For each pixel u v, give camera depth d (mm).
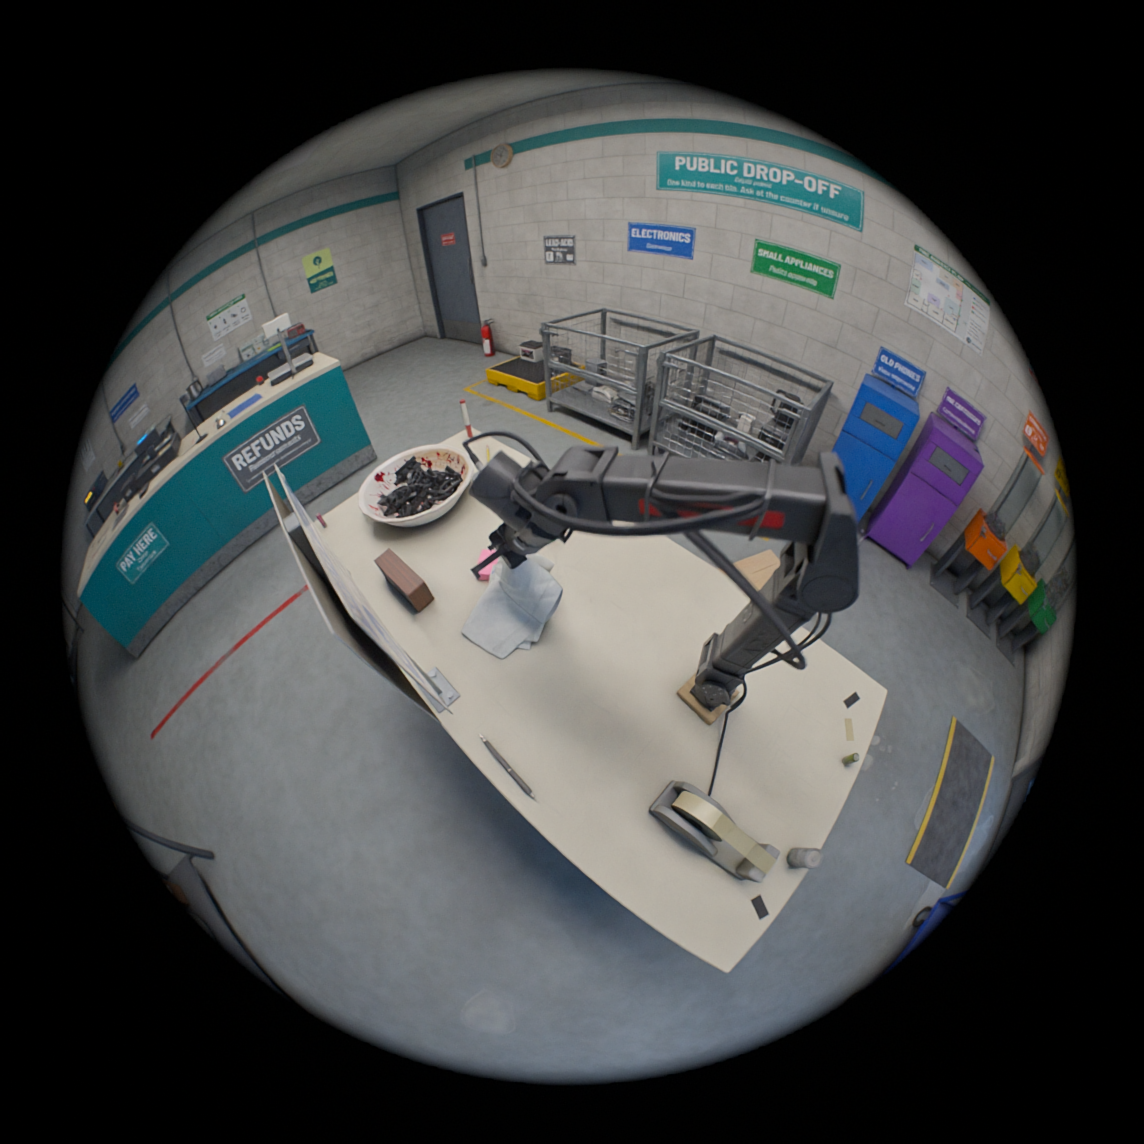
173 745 1191
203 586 1928
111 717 1127
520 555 493
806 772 490
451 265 3600
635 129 1240
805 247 1349
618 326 2672
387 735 1386
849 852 961
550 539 390
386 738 1378
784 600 315
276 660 1591
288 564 2013
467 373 3668
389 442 2822
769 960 737
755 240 1535
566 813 486
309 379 1874
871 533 1923
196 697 1407
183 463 1429
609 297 2616
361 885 980
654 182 1592
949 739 1136
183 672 1495
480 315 3840
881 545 1965
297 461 2138
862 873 881
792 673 604
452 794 1247
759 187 1202
